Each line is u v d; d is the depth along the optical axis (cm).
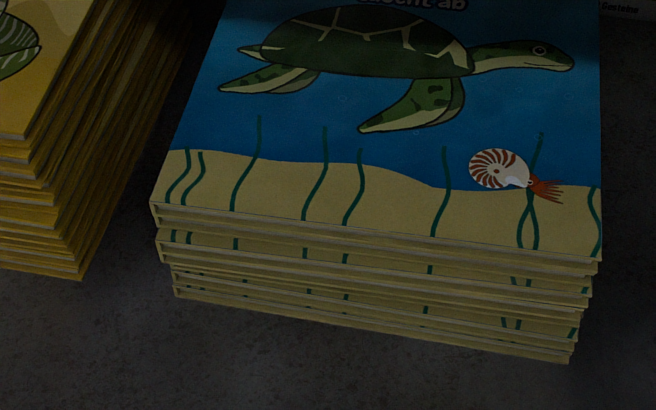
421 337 44.2
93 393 42.9
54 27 42.8
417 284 40.9
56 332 45.1
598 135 42.1
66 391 43.0
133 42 50.1
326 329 44.8
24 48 41.9
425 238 38.8
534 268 39.6
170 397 42.7
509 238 38.5
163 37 53.6
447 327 43.2
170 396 42.7
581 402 42.0
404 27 47.3
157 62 54.0
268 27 47.5
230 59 46.0
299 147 42.1
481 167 41.0
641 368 43.1
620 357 43.5
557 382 42.7
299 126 42.9
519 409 41.9
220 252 42.1
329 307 44.1
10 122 38.9
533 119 42.9
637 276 46.4
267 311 45.4
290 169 41.2
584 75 44.7
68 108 42.4
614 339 44.1
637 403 41.9
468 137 42.2
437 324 43.3
